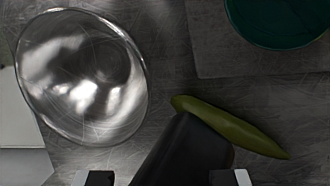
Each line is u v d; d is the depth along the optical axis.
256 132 0.518
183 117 0.197
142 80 0.549
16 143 0.841
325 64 0.386
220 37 0.411
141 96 0.552
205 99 0.547
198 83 0.540
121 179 0.649
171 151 0.171
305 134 0.519
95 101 0.595
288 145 0.534
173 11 0.508
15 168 0.825
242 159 0.569
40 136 0.807
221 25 0.405
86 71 0.594
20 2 0.583
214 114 0.516
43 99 0.573
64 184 0.671
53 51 0.569
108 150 0.650
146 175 0.155
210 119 0.515
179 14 0.507
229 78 0.521
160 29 0.525
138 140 0.619
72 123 0.579
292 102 0.506
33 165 0.821
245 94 0.523
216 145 0.193
